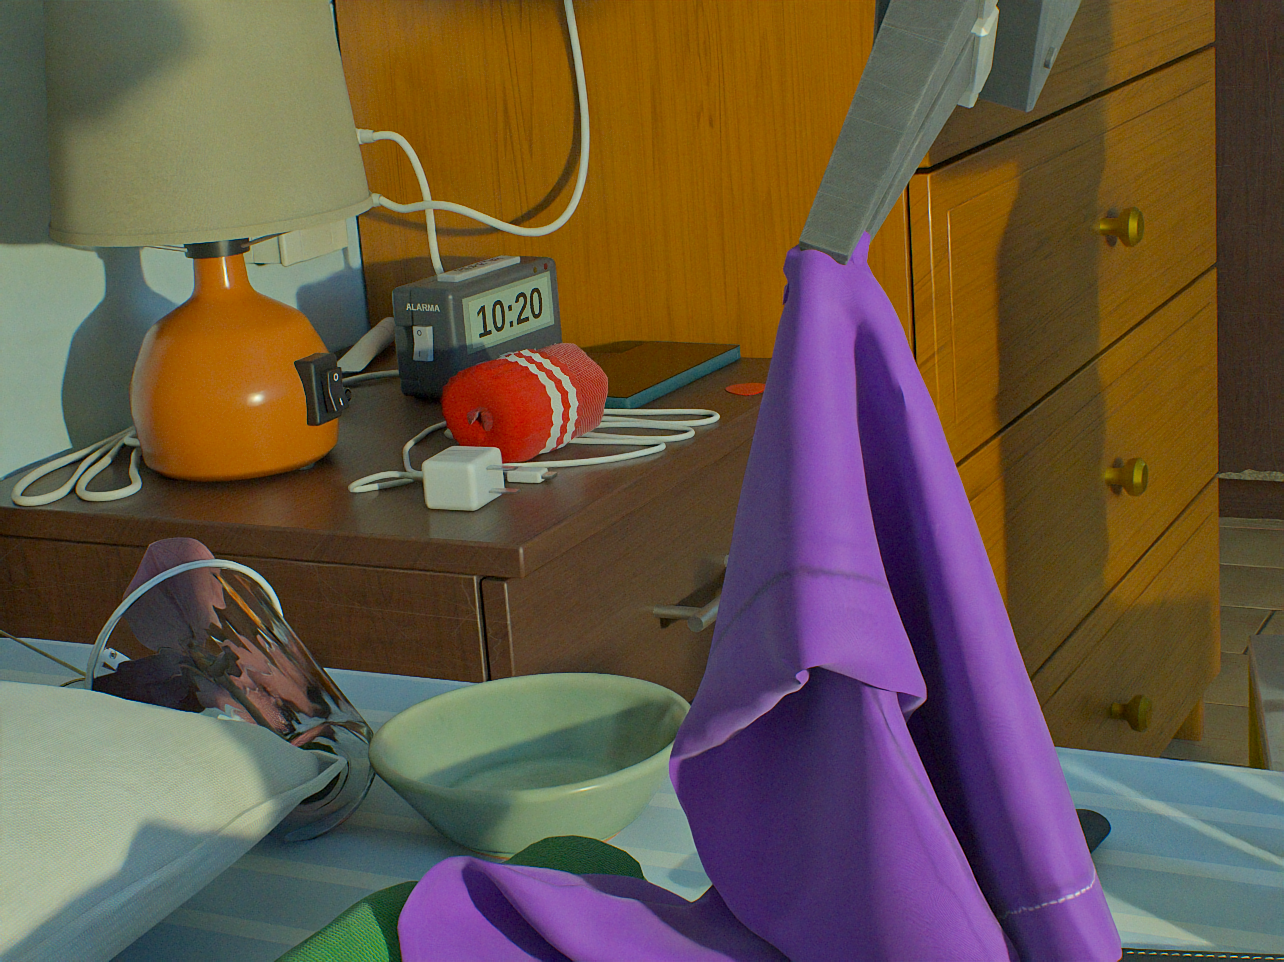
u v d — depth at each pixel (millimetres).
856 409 597
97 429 1453
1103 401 1860
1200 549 2177
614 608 1279
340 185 1285
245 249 1326
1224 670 2488
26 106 1380
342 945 640
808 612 569
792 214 1531
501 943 669
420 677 1209
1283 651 1342
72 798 768
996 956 589
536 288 1527
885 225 1504
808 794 624
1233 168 2831
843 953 617
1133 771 936
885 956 601
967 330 1558
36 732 796
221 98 1233
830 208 584
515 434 1295
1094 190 1805
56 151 1272
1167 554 2077
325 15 1286
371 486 1282
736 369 1511
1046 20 638
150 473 1359
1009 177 1625
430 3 1612
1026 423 1691
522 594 1187
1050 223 1709
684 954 656
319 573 1221
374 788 982
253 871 909
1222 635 2594
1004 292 1623
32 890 736
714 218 1557
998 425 1634
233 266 1324
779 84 1510
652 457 1308
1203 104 2094
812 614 569
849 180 586
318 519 1234
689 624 1299
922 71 595
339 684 1108
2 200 1367
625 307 1607
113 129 1237
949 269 1523
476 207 1639
